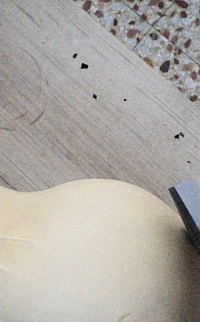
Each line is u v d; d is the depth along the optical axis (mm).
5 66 287
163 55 1161
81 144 277
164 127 265
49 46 280
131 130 269
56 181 281
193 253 86
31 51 283
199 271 85
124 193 92
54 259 75
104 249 75
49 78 280
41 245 79
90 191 92
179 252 82
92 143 275
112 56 271
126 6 1179
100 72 273
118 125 271
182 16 1147
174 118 264
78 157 277
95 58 273
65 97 278
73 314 69
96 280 71
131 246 77
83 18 274
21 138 286
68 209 85
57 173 281
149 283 73
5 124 288
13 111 286
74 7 276
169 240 83
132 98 269
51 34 279
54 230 81
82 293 70
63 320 69
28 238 82
